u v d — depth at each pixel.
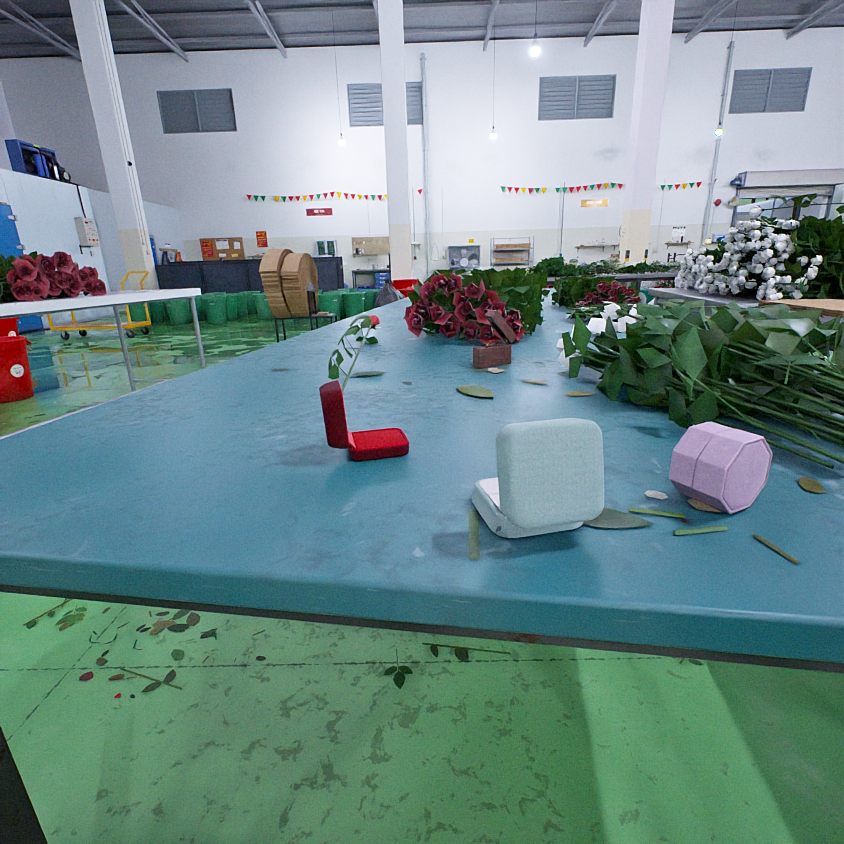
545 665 1.195
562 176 15.681
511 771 0.949
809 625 0.250
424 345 1.129
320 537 0.338
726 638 0.260
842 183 15.334
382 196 15.899
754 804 0.879
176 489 0.420
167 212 15.424
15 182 8.758
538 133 15.301
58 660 1.257
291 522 0.359
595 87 14.971
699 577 0.284
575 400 0.649
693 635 0.262
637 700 1.093
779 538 0.320
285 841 0.844
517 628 0.280
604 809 0.878
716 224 16.104
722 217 16.036
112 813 0.896
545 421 0.314
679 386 0.587
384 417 0.601
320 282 12.082
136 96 15.051
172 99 15.169
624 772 0.940
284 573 0.300
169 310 9.032
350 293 8.961
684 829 0.844
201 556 0.320
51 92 15.031
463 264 16.406
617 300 1.676
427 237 16.167
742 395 0.521
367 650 1.259
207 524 0.360
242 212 16.077
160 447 0.522
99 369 5.101
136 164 15.647
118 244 12.935
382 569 0.300
